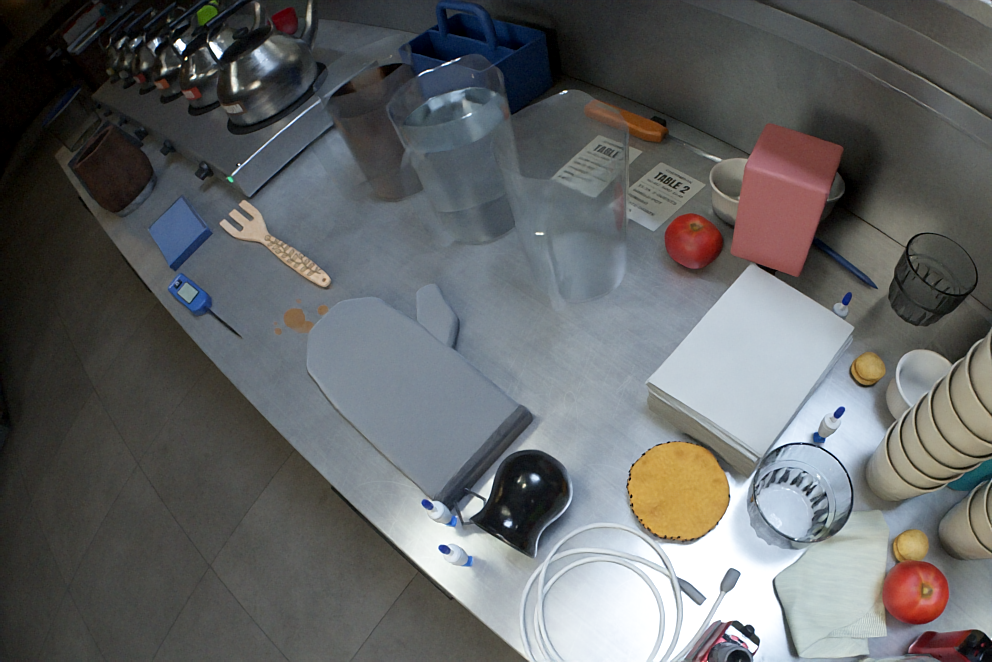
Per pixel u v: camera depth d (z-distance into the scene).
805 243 0.473
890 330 0.581
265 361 0.573
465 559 0.502
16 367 1.618
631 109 0.653
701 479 0.526
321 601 1.413
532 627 0.515
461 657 1.388
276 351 0.576
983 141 0.401
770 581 0.525
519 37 0.595
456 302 0.585
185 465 1.494
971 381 0.330
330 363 0.547
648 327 0.577
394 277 0.593
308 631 1.396
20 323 1.680
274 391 0.565
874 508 0.539
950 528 0.500
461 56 0.608
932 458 0.409
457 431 0.530
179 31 0.529
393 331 0.554
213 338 0.583
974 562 0.529
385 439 0.529
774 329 0.509
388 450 0.527
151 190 0.654
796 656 0.511
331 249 0.605
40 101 2.380
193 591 1.413
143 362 1.580
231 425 1.519
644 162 0.629
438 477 0.521
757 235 0.489
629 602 0.520
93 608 1.394
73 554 1.431
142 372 1.571
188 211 0.617
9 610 1.380
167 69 0.567
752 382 0.497
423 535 0.532
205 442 1.509
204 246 0.618
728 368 0.500
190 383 1.554
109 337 1.613
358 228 0.611
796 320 0.511
